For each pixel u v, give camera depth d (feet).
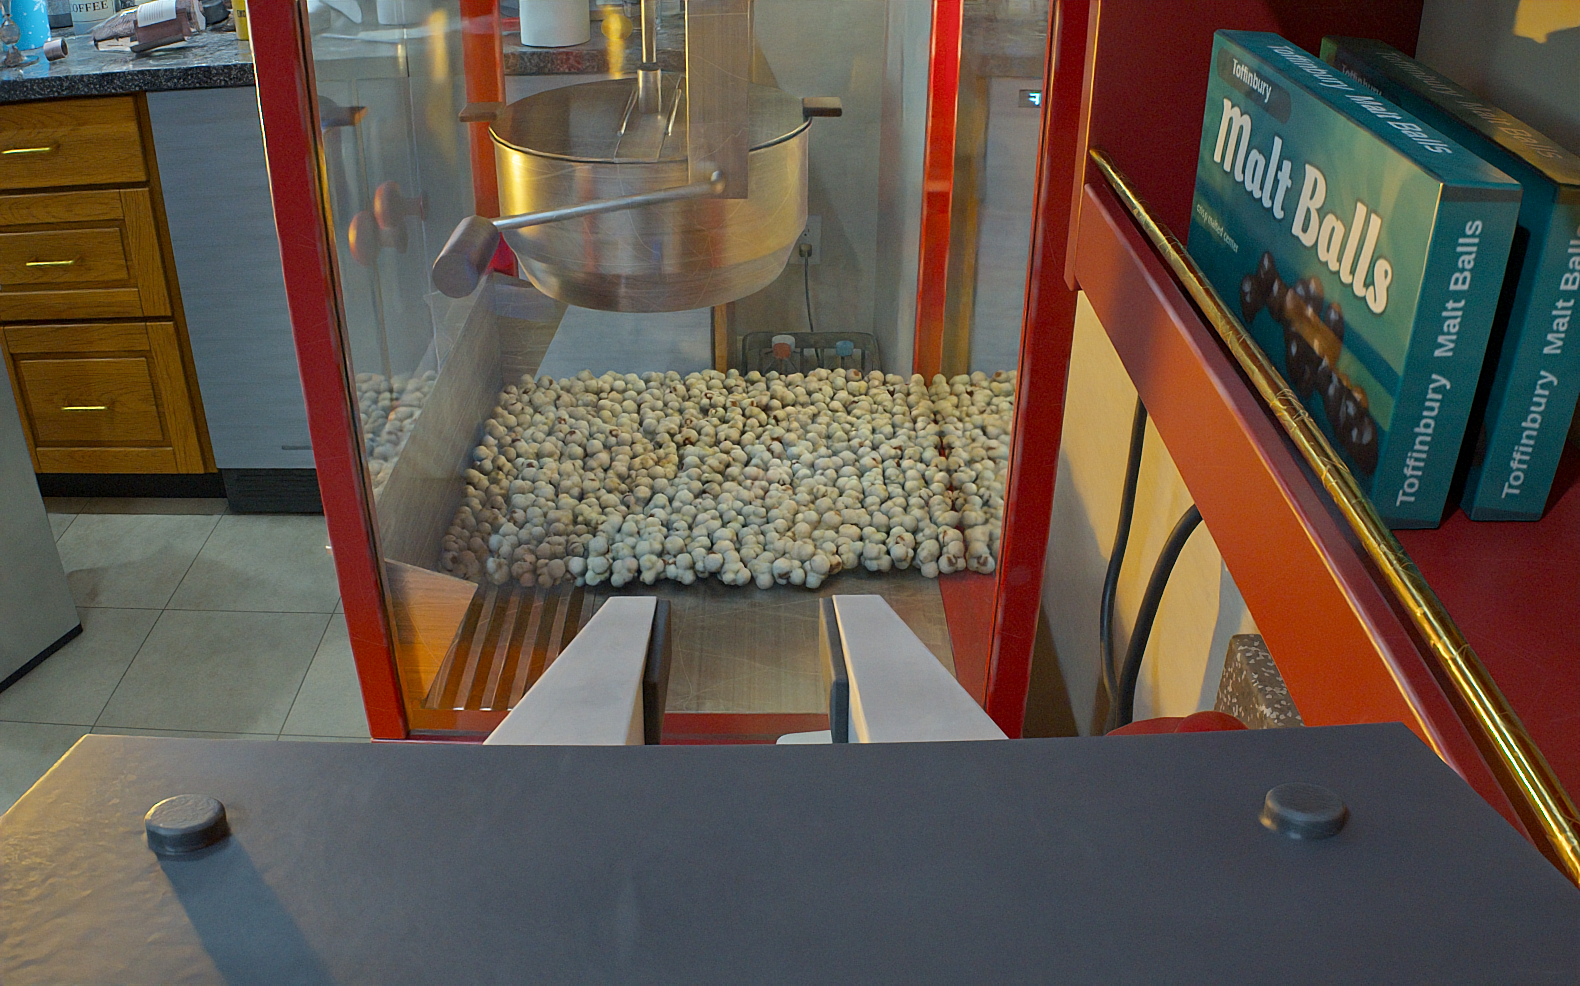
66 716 6.675
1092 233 1.462
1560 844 0.552
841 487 3.156
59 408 7.962
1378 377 0.961
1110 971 0.254
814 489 3.123
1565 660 0.849
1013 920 0.273
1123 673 1.744
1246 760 0.344
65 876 0.277
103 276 7.528
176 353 7.792
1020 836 0.308
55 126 7.044
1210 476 1.066
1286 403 0.921
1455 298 0.895
